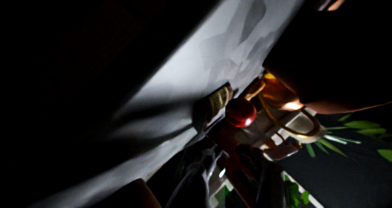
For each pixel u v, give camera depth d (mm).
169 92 53
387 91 96
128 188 121
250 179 139
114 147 55
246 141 478
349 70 106
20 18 330
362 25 105
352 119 137
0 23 323
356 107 109
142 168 121
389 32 97
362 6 158
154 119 62
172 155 210
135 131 58
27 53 350
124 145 60
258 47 100
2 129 101
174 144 151
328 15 119
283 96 297
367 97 102
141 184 136
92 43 104
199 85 71
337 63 110
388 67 94
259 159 115
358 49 103
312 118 294
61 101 52
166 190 221
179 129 114
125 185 121
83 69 97
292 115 432
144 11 92
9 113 106
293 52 130
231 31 53
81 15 125
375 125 125
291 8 87
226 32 51
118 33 96
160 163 179
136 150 76
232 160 294
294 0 80
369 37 101
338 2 167
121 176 93
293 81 142
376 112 125
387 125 119
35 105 100
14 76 125
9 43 346
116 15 104
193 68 53
